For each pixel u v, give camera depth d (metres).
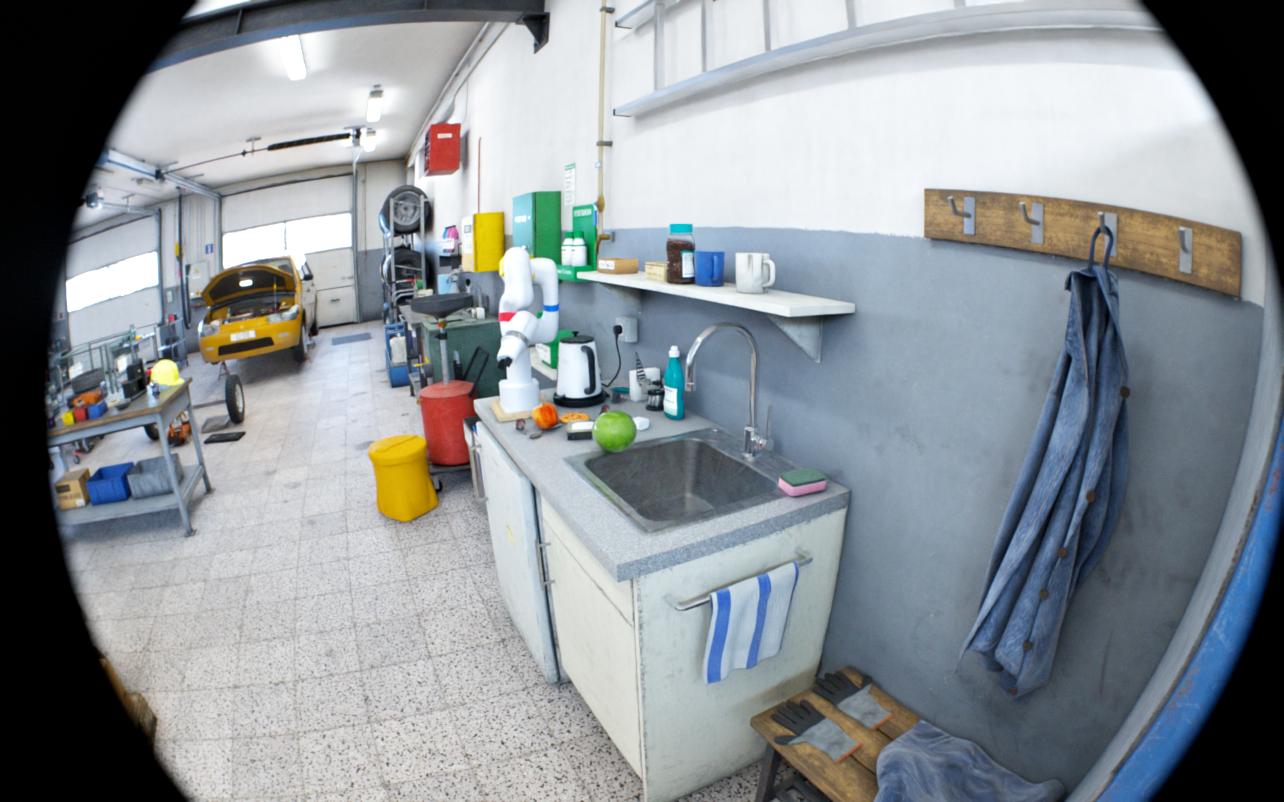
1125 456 0.672
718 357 1.707
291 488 3.204
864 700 1.188
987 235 0.868
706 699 1.259
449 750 1.466
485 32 3.759
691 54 1.543
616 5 1.885
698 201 1.662
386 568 2.461
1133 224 0.606
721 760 1.386
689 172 1.675
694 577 1.120
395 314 6.592
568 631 1.561
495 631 2.101
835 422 1.326
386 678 1.746
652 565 1.056
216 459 3.563
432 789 1.294
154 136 3.584
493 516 2.006
